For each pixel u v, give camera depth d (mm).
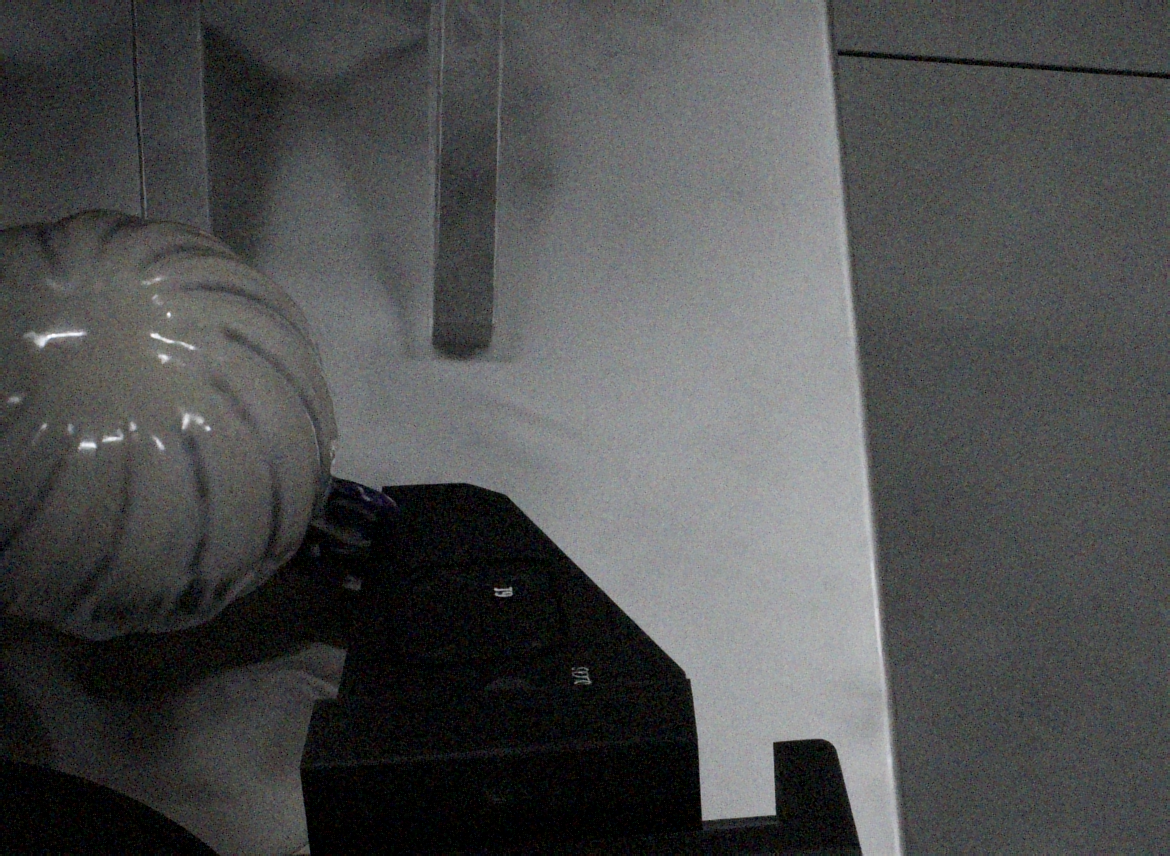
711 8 455
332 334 404
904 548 1373
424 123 427
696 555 404
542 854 182
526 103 434
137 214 404
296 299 405
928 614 1359
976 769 1326
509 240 421
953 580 1373
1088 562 1402
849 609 408
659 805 191
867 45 1522
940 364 1434
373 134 423
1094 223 1510
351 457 395
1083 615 1386
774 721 395
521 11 443
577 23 445
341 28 431
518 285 418
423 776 187
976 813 1314
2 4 415
